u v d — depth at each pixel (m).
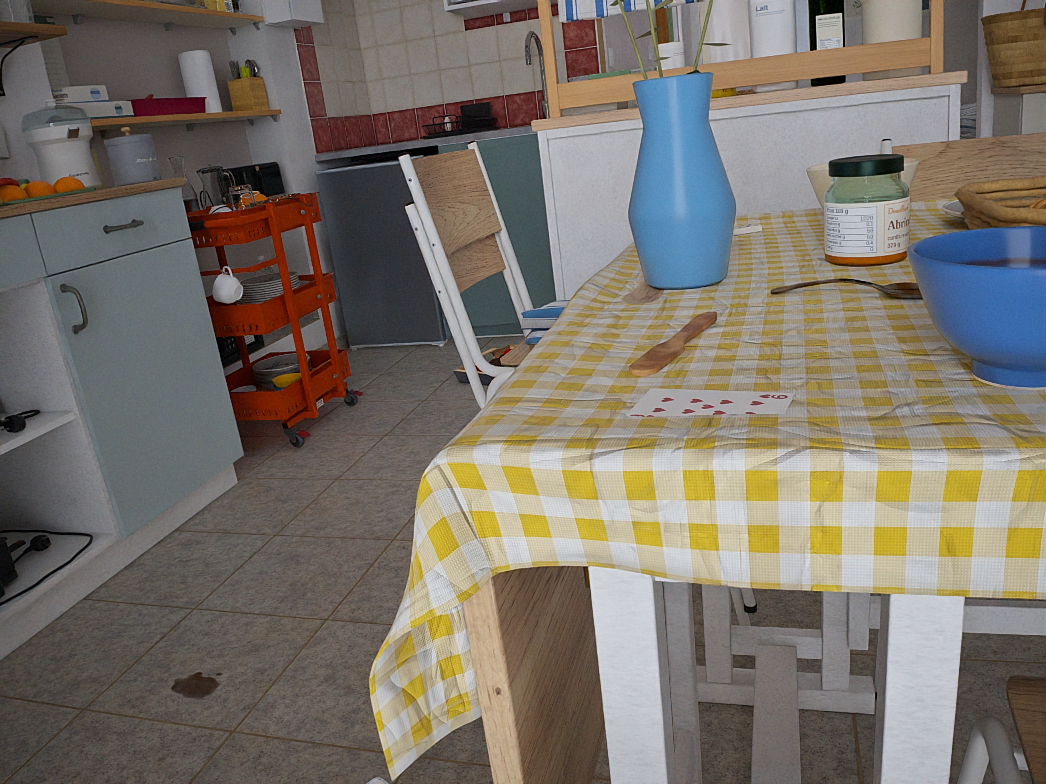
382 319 3.722
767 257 0.865
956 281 0.410
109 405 1.910
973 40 6.725
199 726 1.398
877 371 0.489
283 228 2.582
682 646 0.922
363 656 1.539
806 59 1.499
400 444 2.586
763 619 1.493
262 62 3.337
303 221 2.694
